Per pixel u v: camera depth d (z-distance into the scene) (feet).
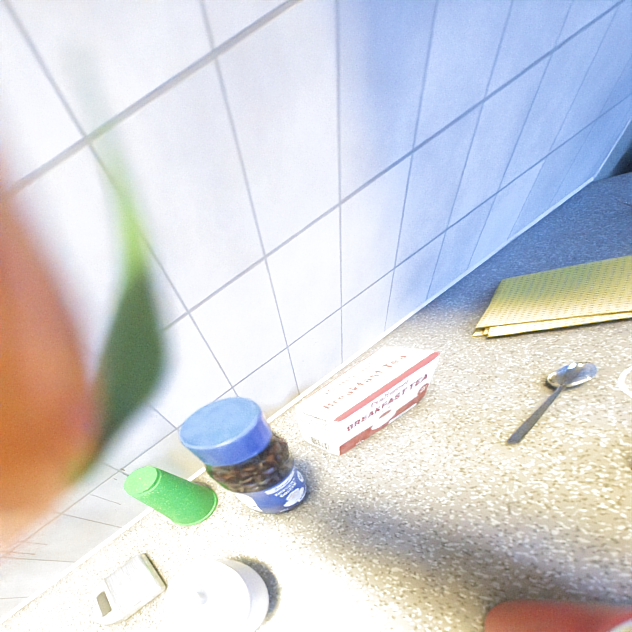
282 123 0.528
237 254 0.651
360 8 0.477
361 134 0.617
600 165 1.247
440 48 0.585
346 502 0.831
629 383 0.701
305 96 0.519
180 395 0.852
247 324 0.805
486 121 0.769
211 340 0.776
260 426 0.491
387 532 0.730
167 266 0.590
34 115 0.377
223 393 0.948
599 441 0.652
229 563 0.705
